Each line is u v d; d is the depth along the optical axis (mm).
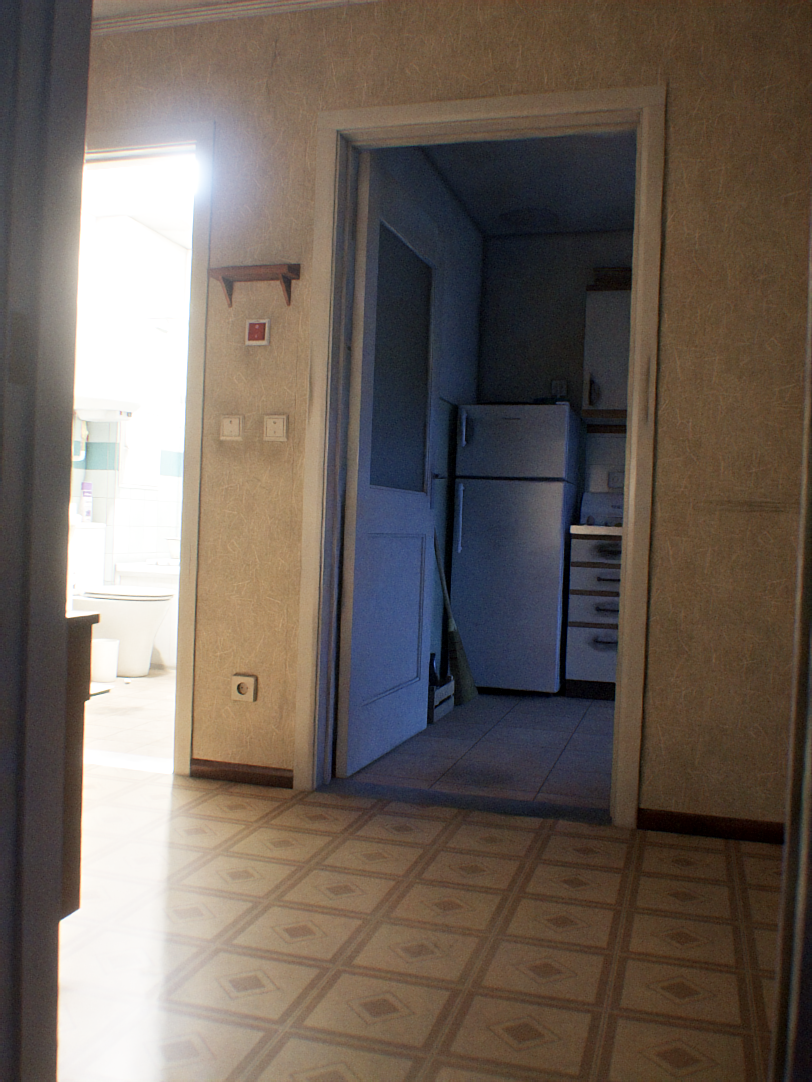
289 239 3102
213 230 3175
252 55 3136
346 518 3217
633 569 2804
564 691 5179
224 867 2368
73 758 1691
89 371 4999
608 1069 1526
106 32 3278
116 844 2498
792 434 2698
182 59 3204
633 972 1875
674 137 2779
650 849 2623
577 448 5313
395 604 3668
